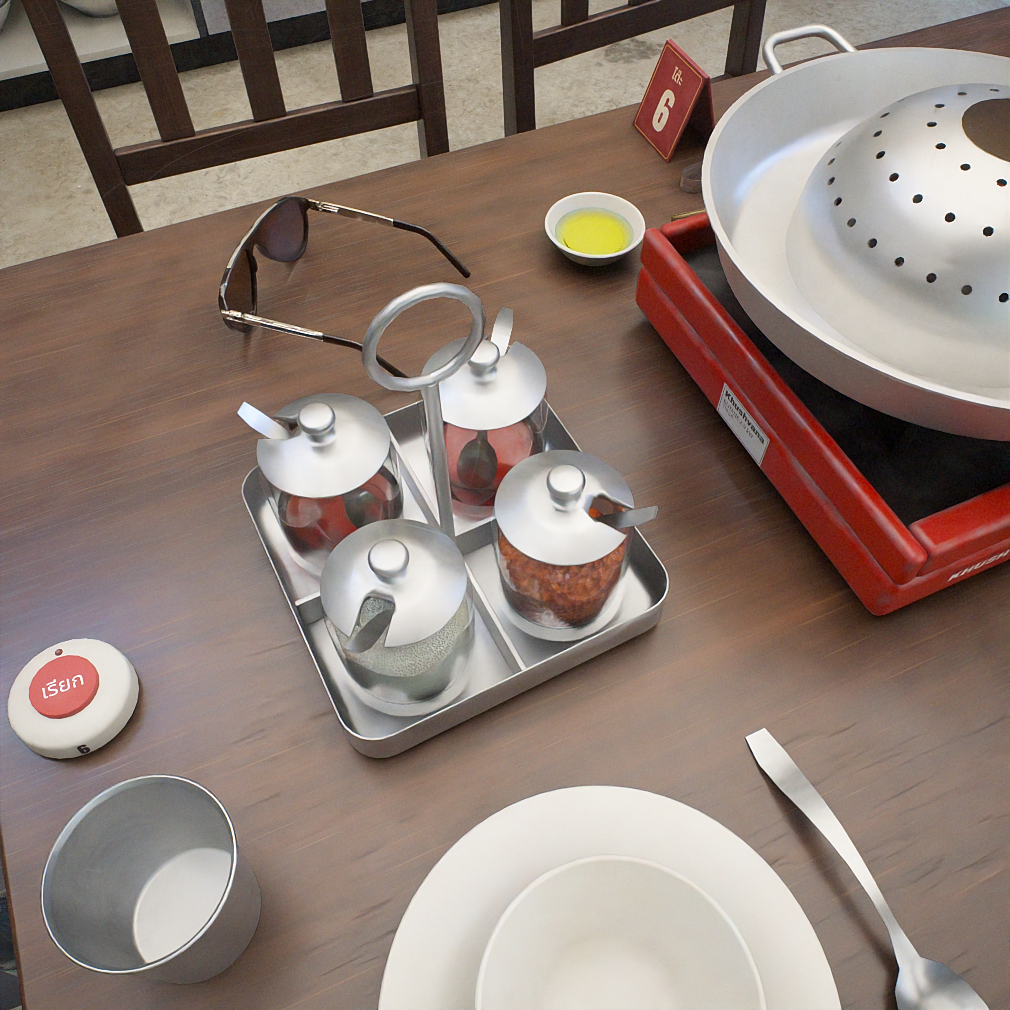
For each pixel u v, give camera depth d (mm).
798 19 2349
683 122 749
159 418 611
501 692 481
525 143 787
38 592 536
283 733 489
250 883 414
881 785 477
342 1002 418
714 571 549
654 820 449
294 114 1075
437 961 416
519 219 730
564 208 709
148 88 995
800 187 581
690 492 581
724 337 557
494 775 478
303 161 1993
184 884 444
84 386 626
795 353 479
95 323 660
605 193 712
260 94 1044
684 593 540
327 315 667
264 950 430
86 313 665
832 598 539
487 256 705
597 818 451
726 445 603
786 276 534
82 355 642
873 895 429
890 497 509
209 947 381
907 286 468
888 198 471
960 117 478
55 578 541
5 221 1869
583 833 449
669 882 396
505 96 1228
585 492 460
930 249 459
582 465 473
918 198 658
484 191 750
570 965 413
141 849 428
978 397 423
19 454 592
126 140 2028
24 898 441
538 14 2349
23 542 555
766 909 427
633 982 410
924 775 480
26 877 447
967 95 493
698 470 591
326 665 510
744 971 377
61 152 2001
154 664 511
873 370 434
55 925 359
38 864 450
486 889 435
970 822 467
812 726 495
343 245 710
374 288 684
